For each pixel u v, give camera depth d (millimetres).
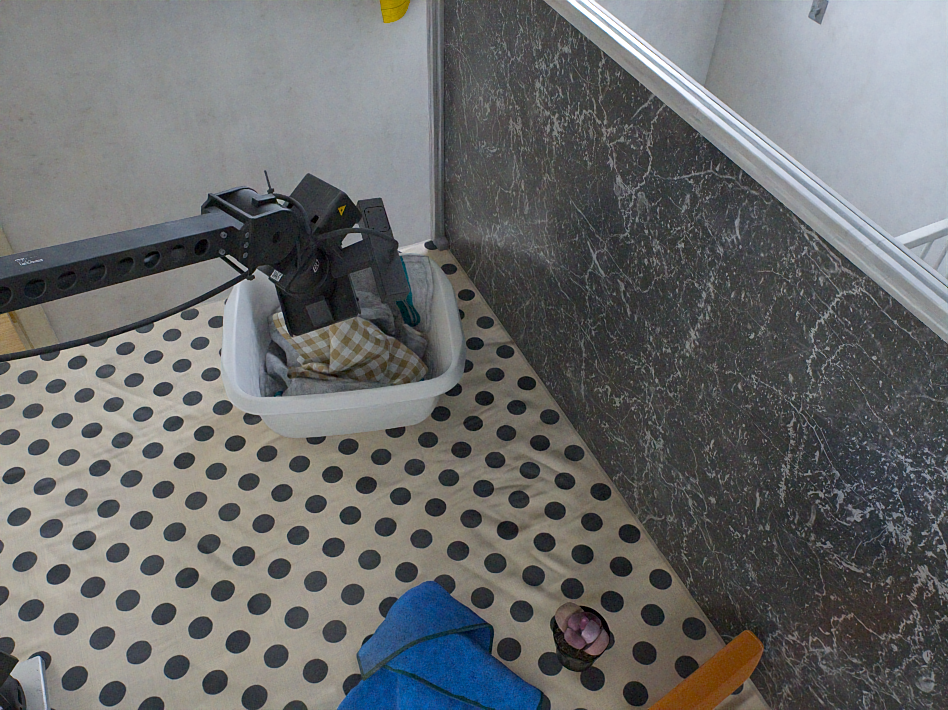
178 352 1300
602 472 1162
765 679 938
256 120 1881
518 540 1087
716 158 738
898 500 663
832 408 701
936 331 556
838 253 641
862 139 2006
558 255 1088
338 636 993
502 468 1163
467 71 1173
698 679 861
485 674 940
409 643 937
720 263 780
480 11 1077
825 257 655
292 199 891
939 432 605
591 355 1090
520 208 1151
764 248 717
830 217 611
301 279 912
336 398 1062
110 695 941
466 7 1112
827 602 789
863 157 2020
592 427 1156
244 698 942
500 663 954
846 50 1967
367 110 1994
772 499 819
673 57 2326
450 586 1040
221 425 1204
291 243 865
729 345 806
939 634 667
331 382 1126
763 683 944
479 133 1201
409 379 1164
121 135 1763
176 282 2080
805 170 650
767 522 839
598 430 1141
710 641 999
